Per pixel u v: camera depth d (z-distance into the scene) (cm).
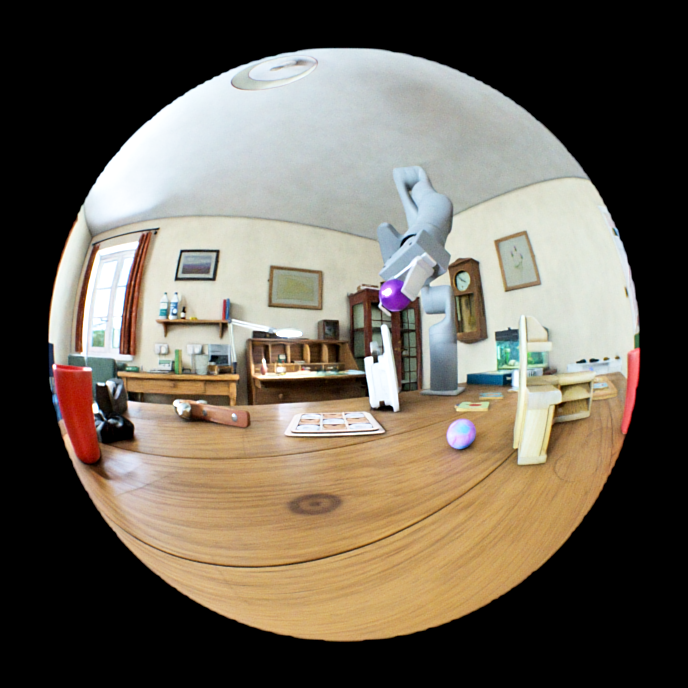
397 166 157.2
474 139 98.2
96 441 9.8
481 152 111.4
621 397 11.1
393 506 14.8
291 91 65.8
